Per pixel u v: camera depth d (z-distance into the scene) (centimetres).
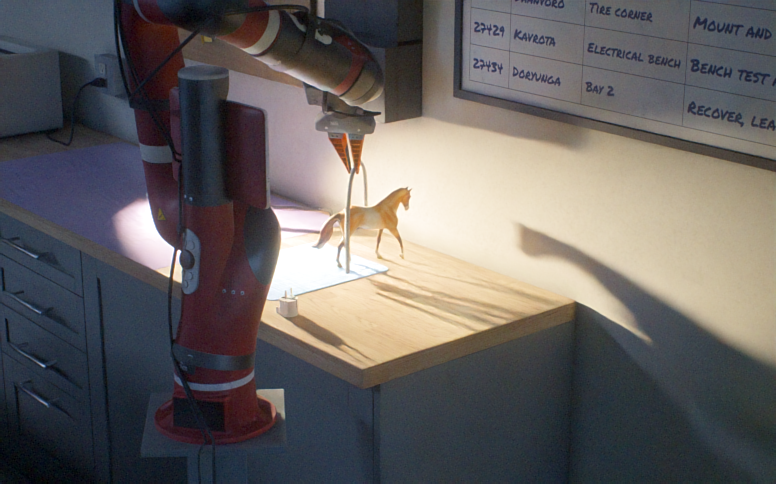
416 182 309.9
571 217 275.5
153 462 323.1
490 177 291.2
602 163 266.5
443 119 299.0
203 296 229.7
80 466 354.5
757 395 248.8
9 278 365.9
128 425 329.3
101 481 344.8
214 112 222.1
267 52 231.3
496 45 281.9
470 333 260.9
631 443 274.8
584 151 269.4
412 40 301.1
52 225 328.9
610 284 270.9
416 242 314.0
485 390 266.8
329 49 239.4
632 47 255.0
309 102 269.8
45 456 368.4
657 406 267.7
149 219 330.1
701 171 248.7
